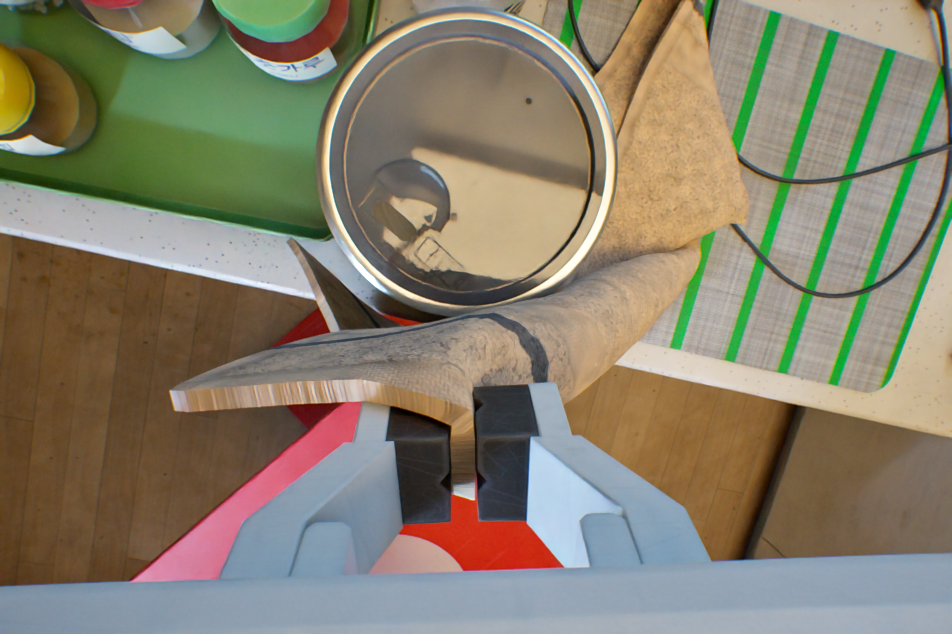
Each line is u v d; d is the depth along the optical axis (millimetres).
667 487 1372
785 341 400
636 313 208
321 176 184
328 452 463
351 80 179
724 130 340
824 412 1199
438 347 101
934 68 373
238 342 1200
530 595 51
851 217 387
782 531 1244
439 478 88
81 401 1189
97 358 1176
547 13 341
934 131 381
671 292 273
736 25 354
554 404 92
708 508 1396
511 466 88
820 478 1172
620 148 326
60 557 1251
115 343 1174
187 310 1176
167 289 1164
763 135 370
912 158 379
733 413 1352
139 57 323
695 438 1354
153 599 51
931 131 381
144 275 1153
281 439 1251
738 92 362
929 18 368
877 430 1064
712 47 355
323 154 183
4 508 1217
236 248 351
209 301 1177
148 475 1235
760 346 399
